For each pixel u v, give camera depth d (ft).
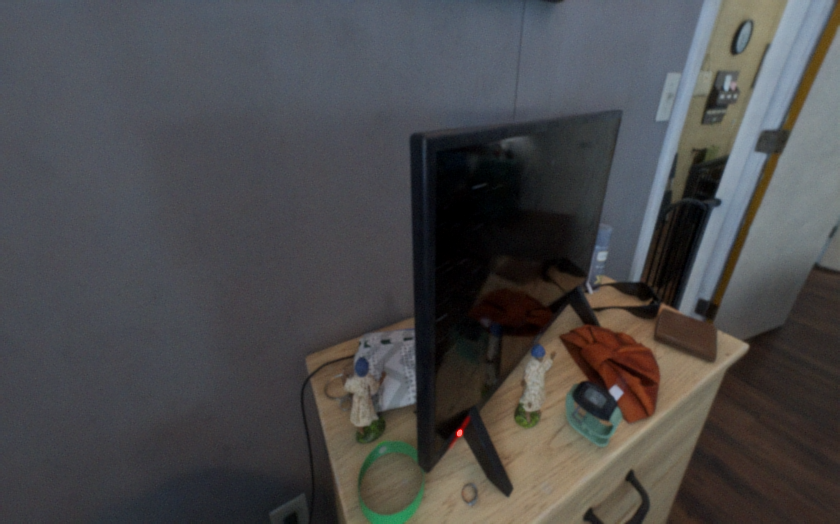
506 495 1.289
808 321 6.893
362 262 2.008
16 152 1.197
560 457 1.432
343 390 1.750
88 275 1.388
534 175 1.242
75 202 1.301
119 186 1.345
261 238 1.669
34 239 1.283
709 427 4.681
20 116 1.176
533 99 2.297
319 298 1.938
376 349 1.886
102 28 1.200
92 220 1.340
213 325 1.687
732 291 5.449
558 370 1.877
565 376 1.838
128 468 1.710
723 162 7.323
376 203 1.931
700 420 2.261
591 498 1.589
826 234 5.965
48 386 1.446
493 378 1.432
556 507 1.276
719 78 11.403
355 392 1.406
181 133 1.385
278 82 1.497
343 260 1.939
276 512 2.266
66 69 1.190
